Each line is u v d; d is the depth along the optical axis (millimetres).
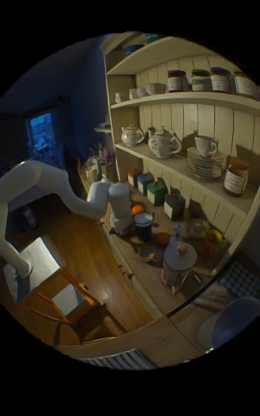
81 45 795
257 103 134
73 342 660
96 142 2390
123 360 194
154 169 1011
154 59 406
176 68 422
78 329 820
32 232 1961
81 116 3042
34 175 319
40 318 809
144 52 322
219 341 190
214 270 447
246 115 293
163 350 236
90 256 1602
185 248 358
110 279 1342
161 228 723
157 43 222
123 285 1278
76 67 1750
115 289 1242
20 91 1501
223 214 578
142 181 909
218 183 412
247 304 211
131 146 844
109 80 672
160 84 410
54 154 3266
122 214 526
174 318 348
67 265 1483
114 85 710
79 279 1333
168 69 464
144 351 242
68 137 5484
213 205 625
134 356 213
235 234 531
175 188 869
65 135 5403
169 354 214
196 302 384
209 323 228
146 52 322
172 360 180
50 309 956
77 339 708
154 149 593
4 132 3482
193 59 308
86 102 2162
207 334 185
